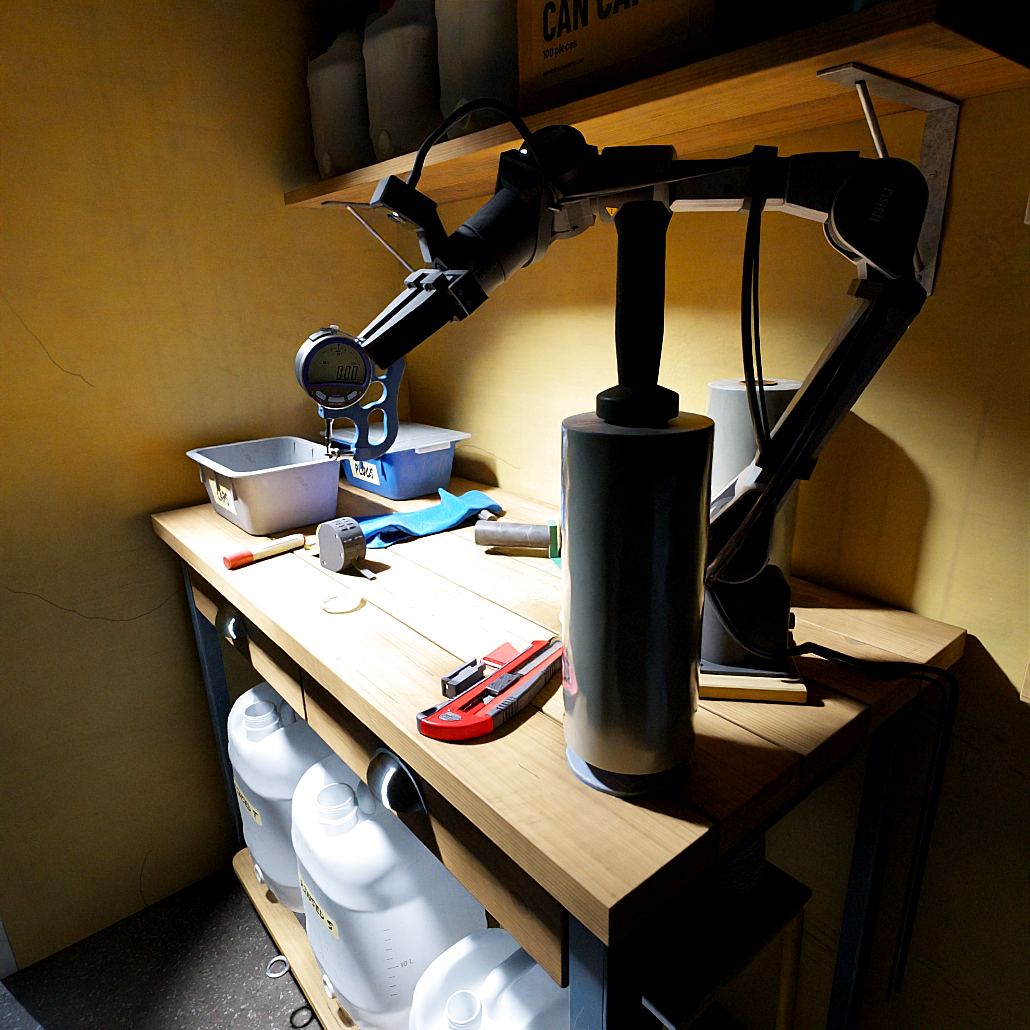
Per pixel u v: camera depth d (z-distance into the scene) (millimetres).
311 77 1166
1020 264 657
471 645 754
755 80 579
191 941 1364
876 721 644
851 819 930
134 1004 1245
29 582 1181
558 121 729
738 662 660
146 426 1240
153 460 1260
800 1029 1083
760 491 593
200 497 1327
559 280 1124
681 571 467
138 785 1377
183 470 1296
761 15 642
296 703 926
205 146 1199
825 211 531
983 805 794
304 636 785
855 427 810
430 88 987
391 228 1446
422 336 569
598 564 469
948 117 672
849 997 906
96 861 1358
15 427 1120
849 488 832
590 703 508
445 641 764
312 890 1012
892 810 832
